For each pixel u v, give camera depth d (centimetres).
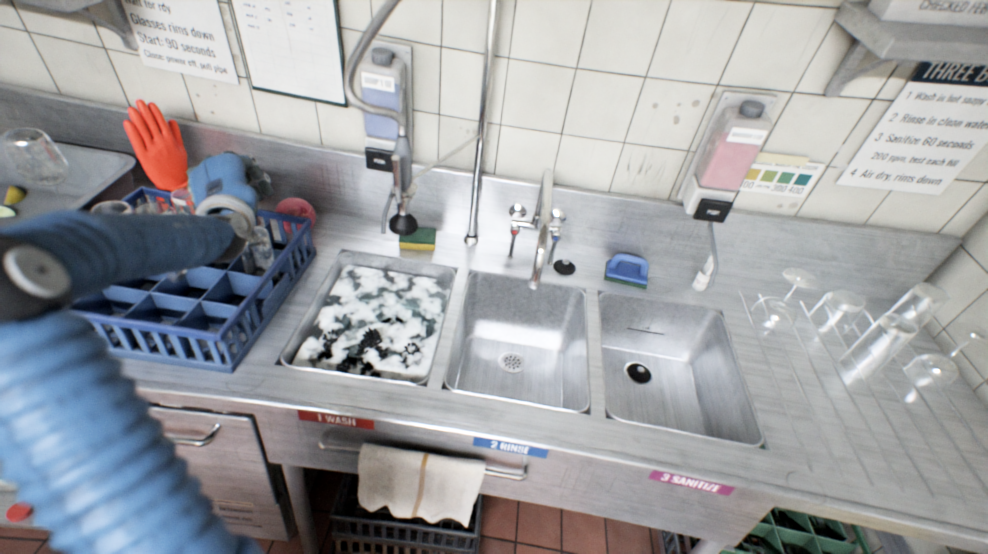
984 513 104.8
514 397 139.9
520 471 113.5
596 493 115.1
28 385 47.2
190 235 76.2
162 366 107.3
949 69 112.9
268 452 119.6
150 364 107.5
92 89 138.5
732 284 146.2
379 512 154.2
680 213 137.4
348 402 104.8
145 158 126.6
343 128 135.8
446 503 114.8
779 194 133.3
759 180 131.4
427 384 112.8
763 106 114.7
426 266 139.6
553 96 123.7
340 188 144.8
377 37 120.2
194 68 130.3
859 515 101.8
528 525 181.1
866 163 126.4
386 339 123.5
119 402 51.1
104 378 50.8
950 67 112.7
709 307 138.1
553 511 185.5
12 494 163.6
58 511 47.8
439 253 142.6
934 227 136.2
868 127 121.9
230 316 111.6
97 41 130.4
